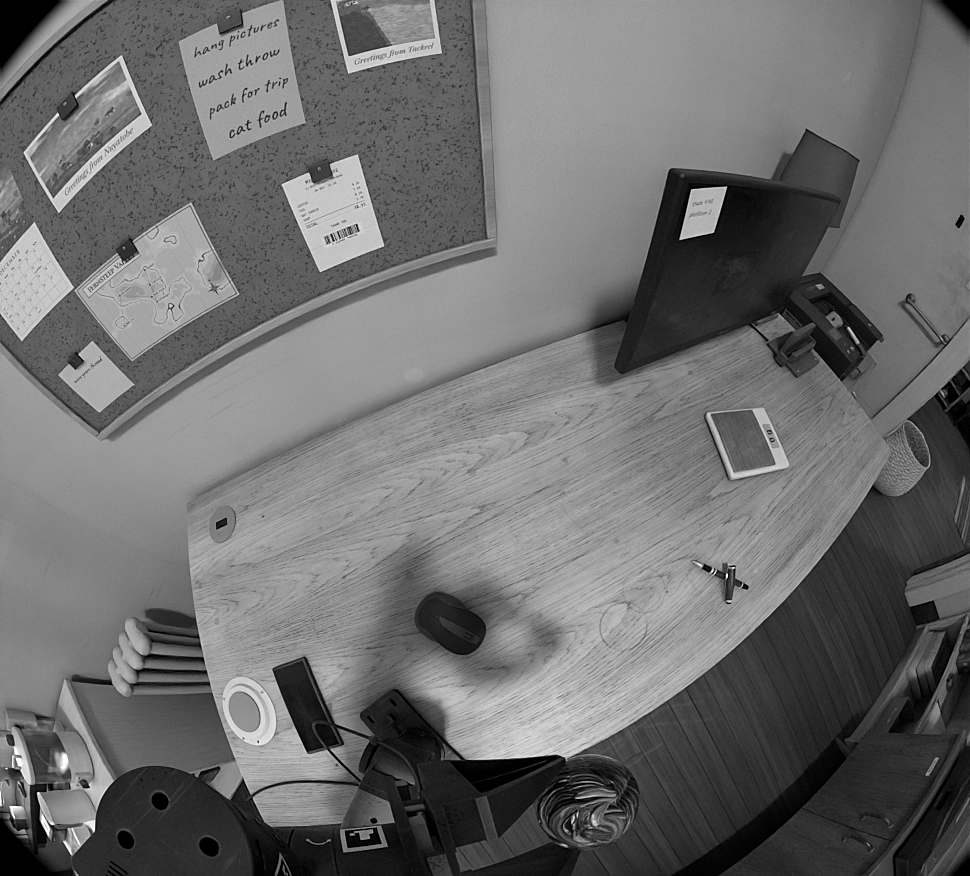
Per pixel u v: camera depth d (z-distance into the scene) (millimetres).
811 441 572
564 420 613
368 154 284
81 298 187
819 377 661
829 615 974
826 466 542
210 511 538
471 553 505
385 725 362
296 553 504
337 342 496
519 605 465
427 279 482
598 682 404
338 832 84
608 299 694
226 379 432
